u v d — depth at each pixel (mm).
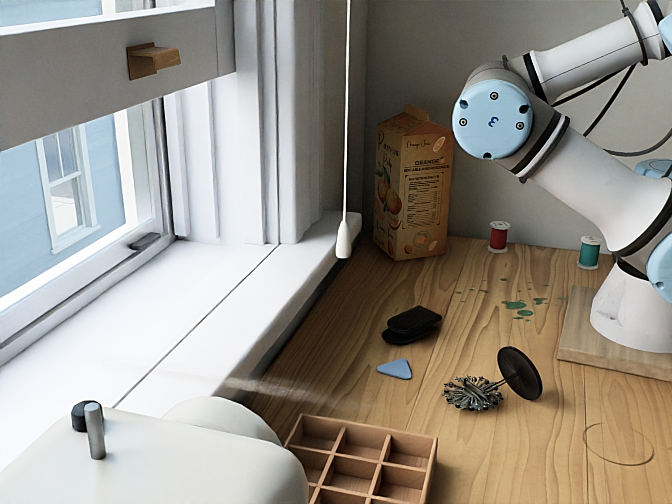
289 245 874
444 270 1072
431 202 1083
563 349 830
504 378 780
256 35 772
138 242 830
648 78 1052
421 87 1158
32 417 566
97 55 557
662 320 810
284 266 815
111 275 783
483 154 677
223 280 778
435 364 825
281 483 255
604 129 1097
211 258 864
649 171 792
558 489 634
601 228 709
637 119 1078
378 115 1198
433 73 1144
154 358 627
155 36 634
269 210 863
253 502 243
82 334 689
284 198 856
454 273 1062
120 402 571
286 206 859
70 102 533
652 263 676
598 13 1039
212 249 890
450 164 1071
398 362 821
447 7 1099
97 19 566
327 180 1044
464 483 640
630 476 651
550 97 753
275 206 858
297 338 877
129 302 753
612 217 688
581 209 701
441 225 1106
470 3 1087
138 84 618
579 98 1091
